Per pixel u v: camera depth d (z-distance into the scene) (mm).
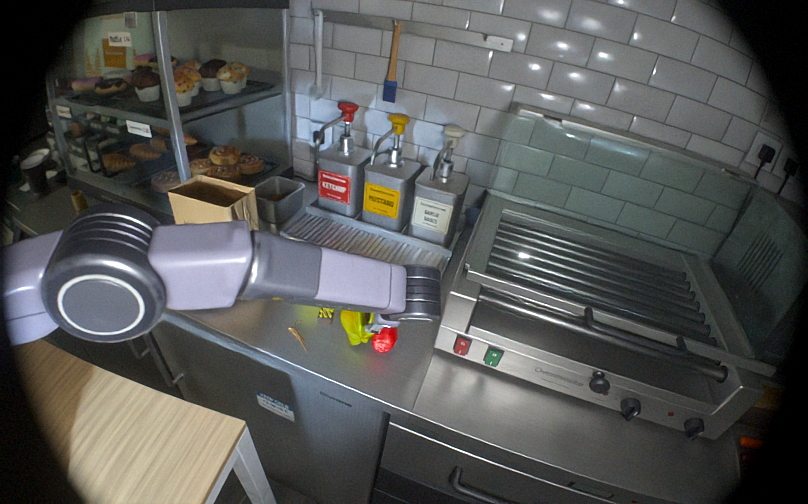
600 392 561
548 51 817
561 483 586
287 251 286
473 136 995
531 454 552
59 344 1414
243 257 253
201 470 465
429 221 936
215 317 693
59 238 219
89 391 520
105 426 482
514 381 667
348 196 982
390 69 928
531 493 637
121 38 625
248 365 734
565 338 654
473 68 898
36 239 216
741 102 710
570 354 623
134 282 215
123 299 215
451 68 919
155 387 1091
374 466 816
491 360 641
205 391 921
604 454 562
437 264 913
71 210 911
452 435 583
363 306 331
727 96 718
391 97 966
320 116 1122
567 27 776
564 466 540
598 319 530
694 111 766
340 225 1001
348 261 322
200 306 261
